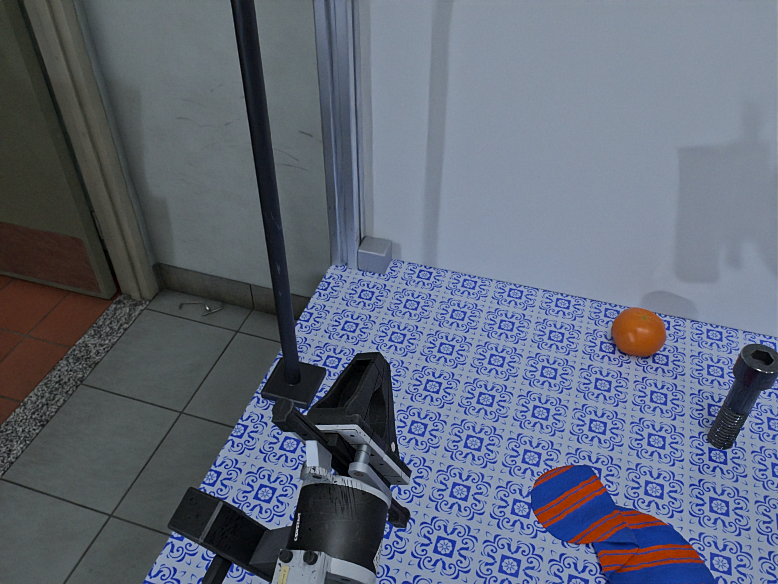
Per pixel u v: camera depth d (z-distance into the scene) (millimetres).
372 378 473
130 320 2030
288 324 773
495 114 834
